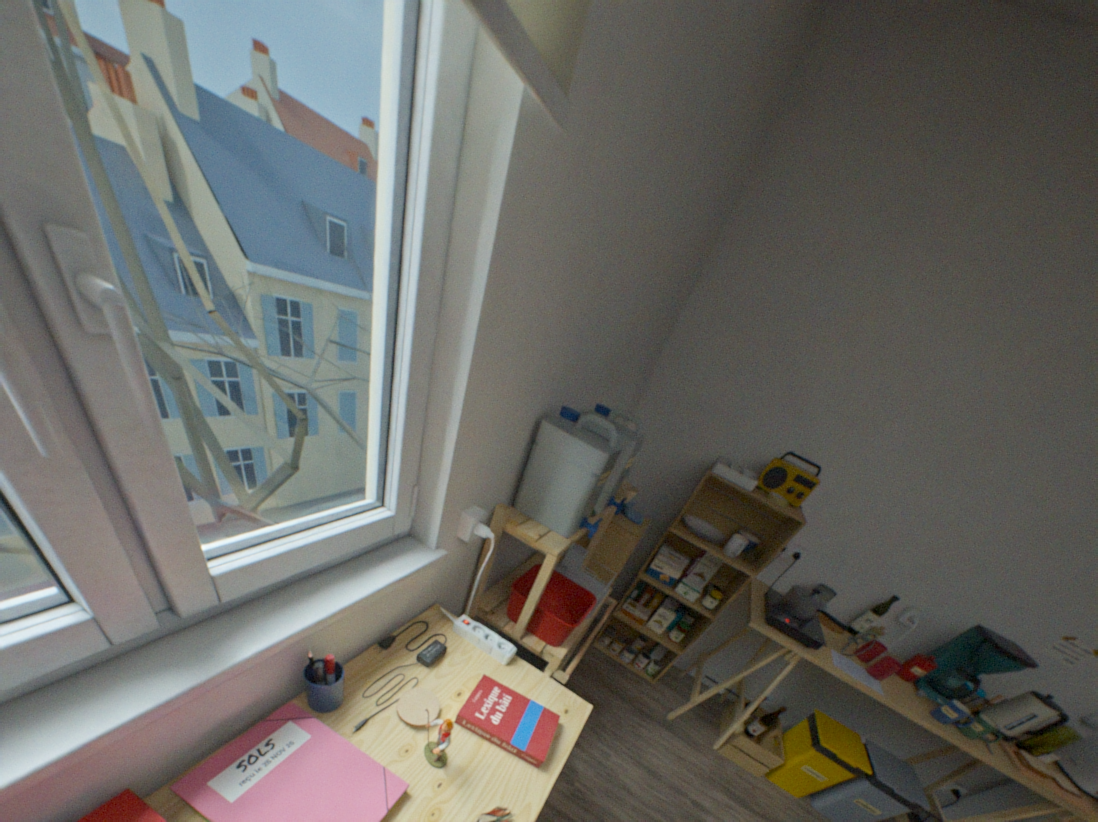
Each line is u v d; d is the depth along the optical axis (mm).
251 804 643
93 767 531
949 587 1813
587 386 1289
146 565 521
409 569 925
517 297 733
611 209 833
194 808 617
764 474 1793
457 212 611
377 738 825
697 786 2016
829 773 2013
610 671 2442
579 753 1911
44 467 374
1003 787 2101
